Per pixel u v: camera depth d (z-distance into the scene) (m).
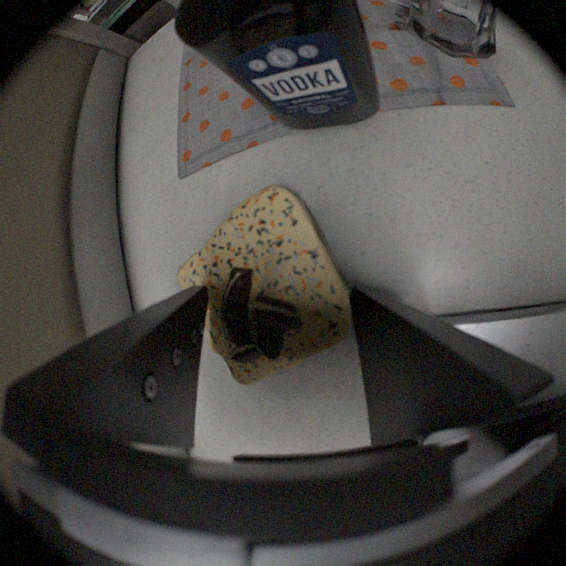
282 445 0.169
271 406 0.167
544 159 0.071
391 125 0.110
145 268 0.206
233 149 0.151
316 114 0.106
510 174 0.085
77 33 0.106
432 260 0.114
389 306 0.084
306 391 0.154
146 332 0.055
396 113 0.107
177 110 0.170
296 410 0.159
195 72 0.157
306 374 0.152
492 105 0.079
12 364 0.103
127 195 0.209
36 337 0.131
